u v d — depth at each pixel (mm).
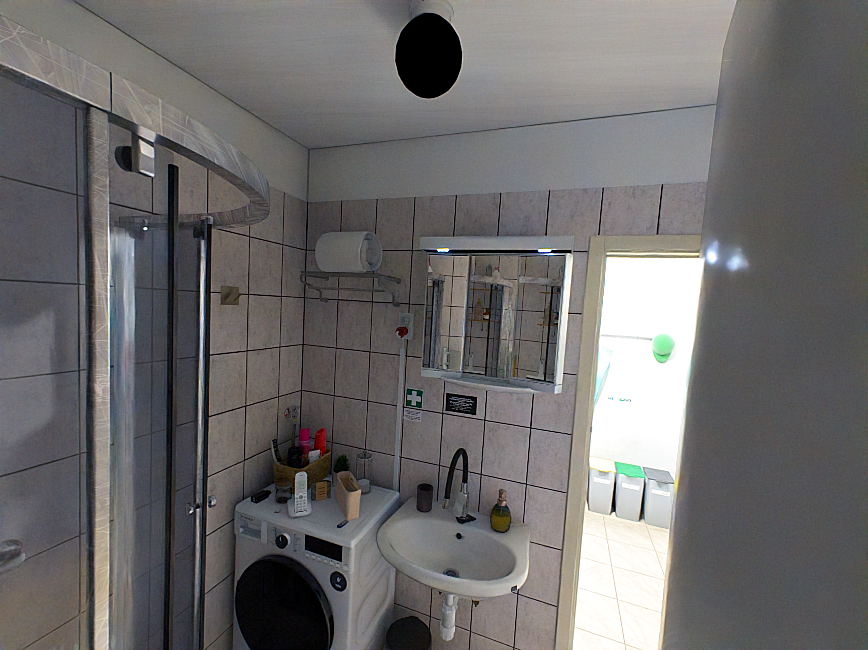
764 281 101
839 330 78
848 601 73
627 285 3430
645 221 1444
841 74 82
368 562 1571
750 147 114
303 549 1515
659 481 3135
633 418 3465
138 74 1209
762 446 97
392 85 1348
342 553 1449
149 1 1031
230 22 1088
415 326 1802
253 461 1779
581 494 1563
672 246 1407
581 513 1577
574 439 1561
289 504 1586
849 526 74
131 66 1189
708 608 117
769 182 102
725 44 155
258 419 1786
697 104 1362
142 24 1121
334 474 1829
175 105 1322
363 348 1909
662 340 3258
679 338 3308
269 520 1571
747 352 106
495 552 1541
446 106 1467
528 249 1398
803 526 83
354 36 1112
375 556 1630
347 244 1655
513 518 1679
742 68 125
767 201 102
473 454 1730
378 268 1857
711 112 1363
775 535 91
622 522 3225
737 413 108
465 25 1043
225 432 1617
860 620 71
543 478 1625
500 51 1139
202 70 1331
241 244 1616
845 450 75
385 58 1202
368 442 1925
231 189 1549
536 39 1081
